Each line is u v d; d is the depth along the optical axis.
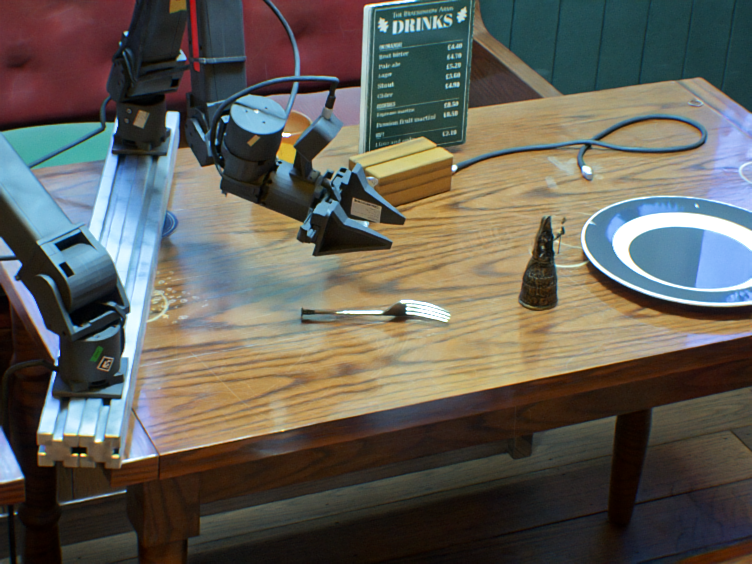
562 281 2.226
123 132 2.361
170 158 2.362
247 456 1.922
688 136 2.599
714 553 2.271
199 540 2.959
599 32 3.484
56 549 2.597
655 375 2.109
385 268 2.229
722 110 2.682
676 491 3.145
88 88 2.995
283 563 2.921
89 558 2.905
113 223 2.203
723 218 2.353
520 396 2.039
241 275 2.196
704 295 2.178
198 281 2.178
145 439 1.897
